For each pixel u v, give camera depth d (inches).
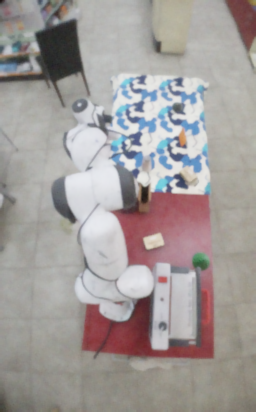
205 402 59.02
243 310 69.62
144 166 46.31
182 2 93.00
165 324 28.00
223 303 70.65
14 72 107.61
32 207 84.10
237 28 136.35
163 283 30.61
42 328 67.67
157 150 50.39
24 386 60.36
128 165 48.85
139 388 61.08
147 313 37.38
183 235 42.71
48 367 63.08
